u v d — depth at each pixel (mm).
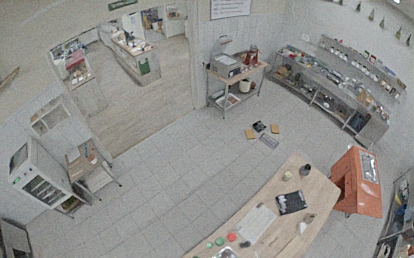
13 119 1128
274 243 1292
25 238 1471
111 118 3508
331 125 3398
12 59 819
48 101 1443
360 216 2037
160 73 4314
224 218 2271
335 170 2336
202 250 1304
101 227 2077
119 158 2874
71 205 1975
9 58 780
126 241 1993
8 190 1305
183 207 2373
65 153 1990
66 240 1821
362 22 1999
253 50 2932
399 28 1310
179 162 2850
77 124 1928
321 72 3200
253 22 2983
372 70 2392
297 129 3310
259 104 3767
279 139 3149
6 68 800
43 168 1385
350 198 1711
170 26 6116
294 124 3396
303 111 3660
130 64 4115
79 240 1876
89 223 2086
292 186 1675
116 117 3524
